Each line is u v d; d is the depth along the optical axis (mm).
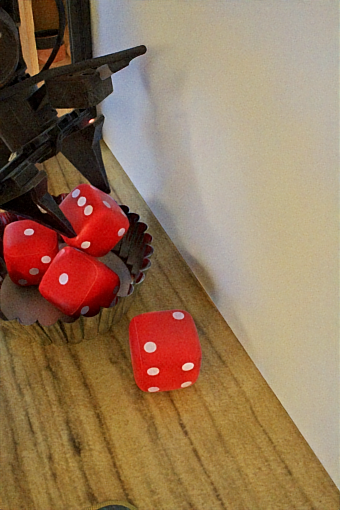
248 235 361
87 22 617
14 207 402
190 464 343
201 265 476
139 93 507
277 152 291
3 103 368
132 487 327
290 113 266
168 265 514
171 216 522
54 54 526
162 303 471
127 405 382
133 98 532
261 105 292
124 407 380
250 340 412
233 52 303
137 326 375
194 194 441
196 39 346
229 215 383
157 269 508
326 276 279
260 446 356
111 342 432
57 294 408
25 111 377
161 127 473
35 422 365
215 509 316
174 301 474
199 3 323
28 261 445
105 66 341
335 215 255
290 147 276
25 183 361
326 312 288
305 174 270
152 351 356
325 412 319
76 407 378
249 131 316
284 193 298
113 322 443
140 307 466
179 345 360
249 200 344
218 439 360
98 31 593
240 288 402
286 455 349
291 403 367
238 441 359
